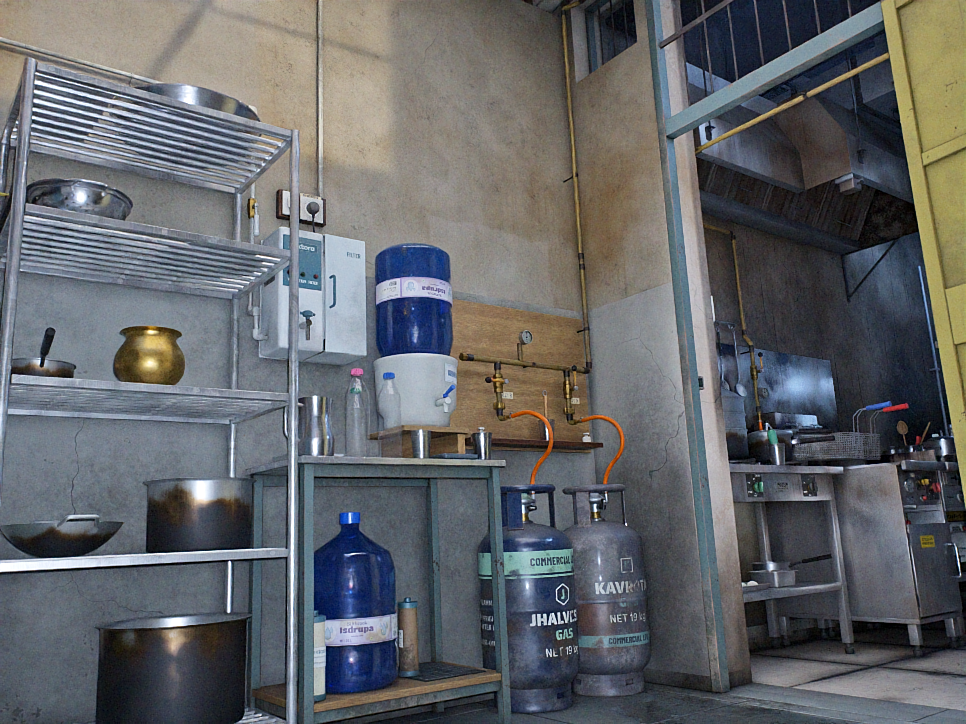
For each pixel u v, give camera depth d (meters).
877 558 3.558
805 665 3.307
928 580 3.477
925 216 2.343
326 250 2.682
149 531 2.075
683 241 3.221
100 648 2.000
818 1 4.224
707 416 3.156
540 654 2.659
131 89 2.077
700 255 3.335
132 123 2.249
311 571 2.178
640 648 2.898
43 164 2.378
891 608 3.490
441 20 3.428
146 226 2.030
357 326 2.694
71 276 2.333
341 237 2.726
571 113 3.670
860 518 3.636
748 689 2.877
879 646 3.713
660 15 3.438
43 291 2.310
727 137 3.377
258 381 2.634
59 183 2.009
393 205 3.090
